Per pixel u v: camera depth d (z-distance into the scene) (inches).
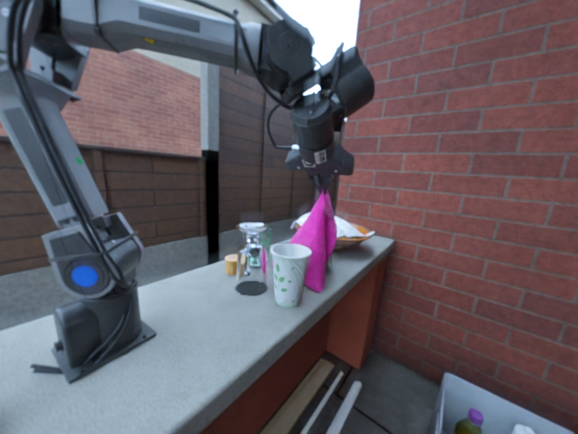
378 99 36.23
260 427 27.82
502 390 30.55
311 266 18.85
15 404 8.45
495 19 26.40
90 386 9.45
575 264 24.86
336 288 19.60
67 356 9.84
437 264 33.88
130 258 11.47
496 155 28.06
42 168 8.99
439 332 34.84
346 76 10.82
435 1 29.82
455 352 33.74
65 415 8.25
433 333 35.41
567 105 23.75
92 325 10.40
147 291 17.10
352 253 29.05
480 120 28.60
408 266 36.60
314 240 18.95
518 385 29.37
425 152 33.02
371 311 36.28
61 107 10.09
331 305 18.80
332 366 37.46
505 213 28.21
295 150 14.65
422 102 32.42
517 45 25.55
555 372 26.92
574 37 22.77
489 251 29.72
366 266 25.53
